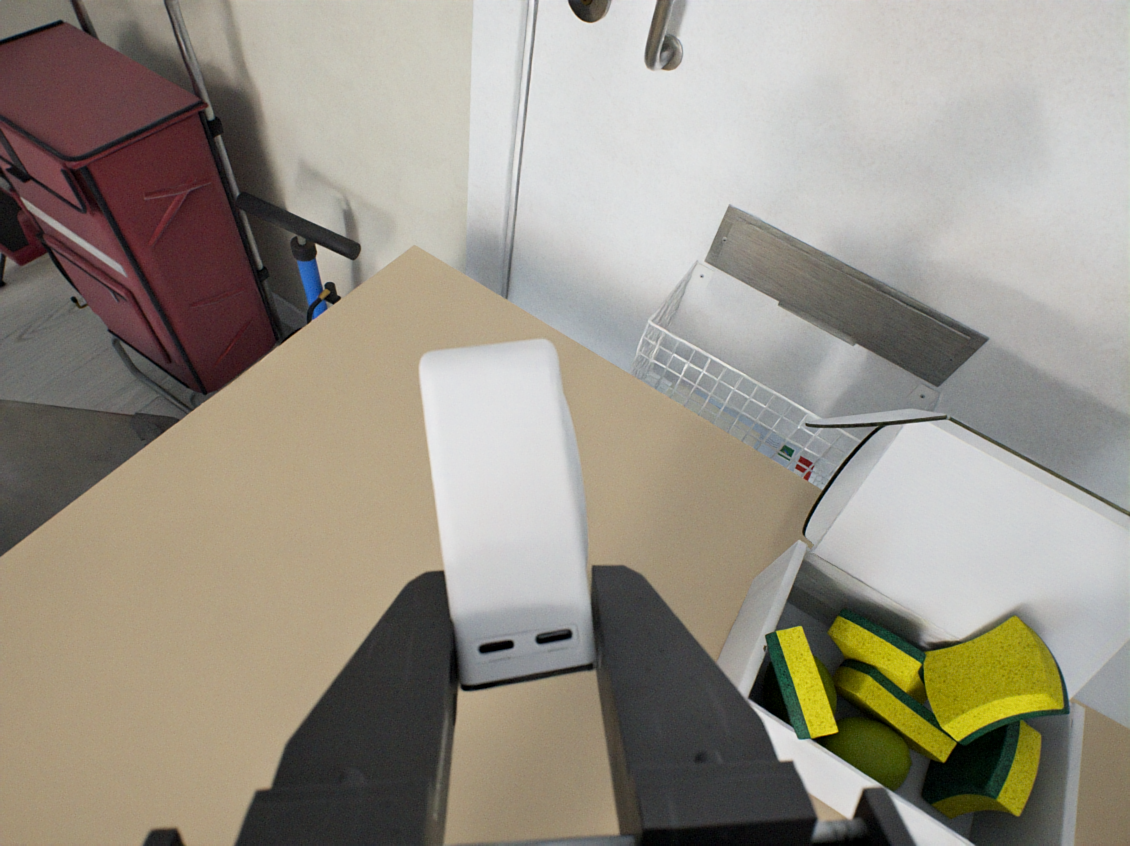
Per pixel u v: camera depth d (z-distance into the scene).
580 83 0.720
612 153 0.759
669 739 0.142
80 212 0.903
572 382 0.722
